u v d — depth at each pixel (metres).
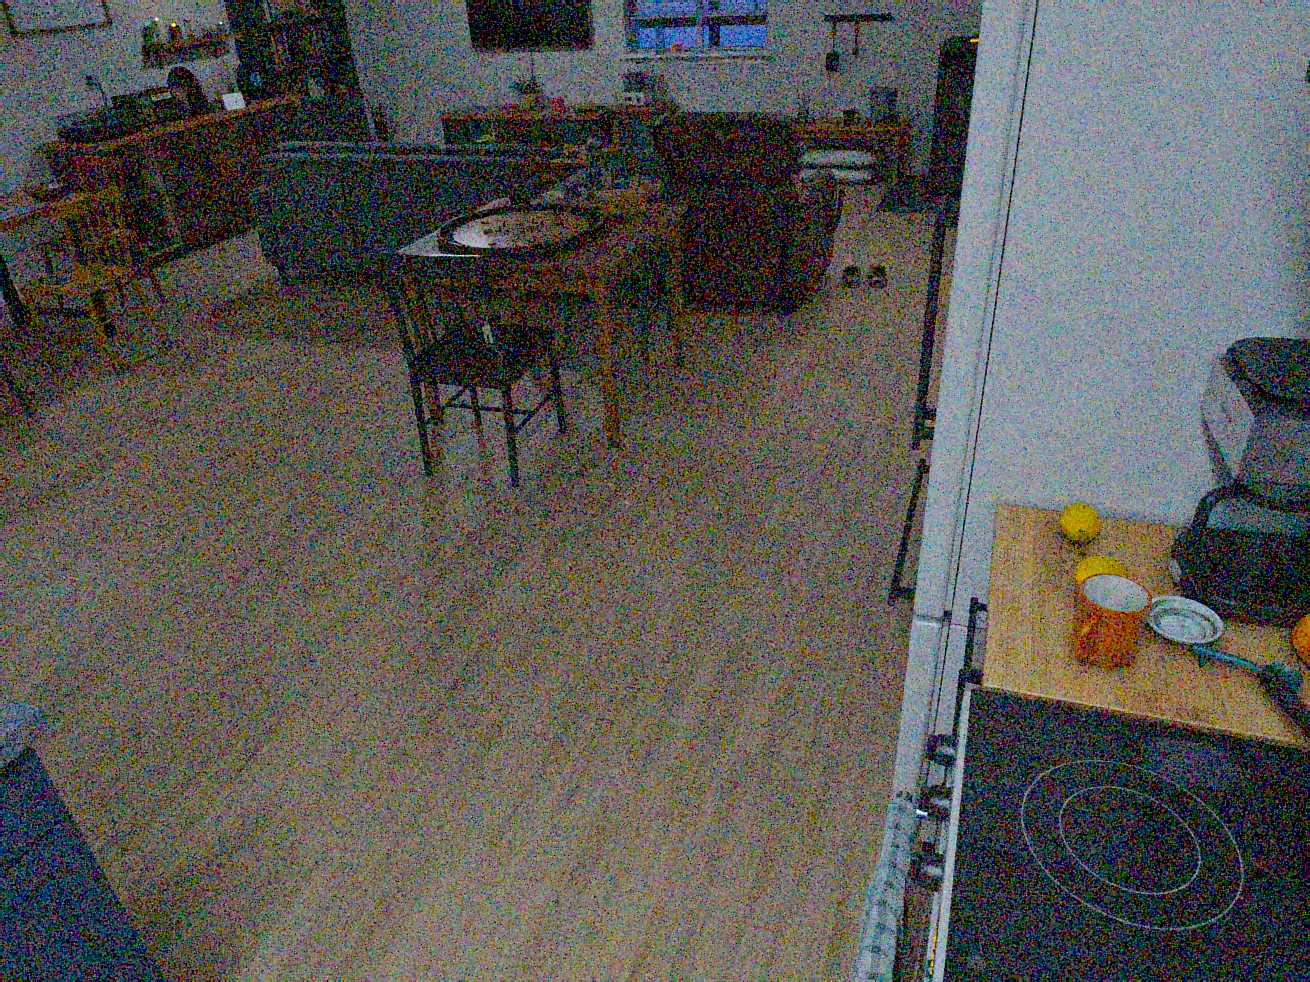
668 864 2.019
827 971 1.791
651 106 7.498
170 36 6.618
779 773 2.221
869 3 6.867
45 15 5.730
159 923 1.954
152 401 4.320
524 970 1.825
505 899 1.965
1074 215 1.269
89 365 4.762
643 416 3.911
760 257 4.690
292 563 3.100
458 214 4.996
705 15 7.310
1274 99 1.127
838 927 1.869
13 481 3.709
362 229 5.253
